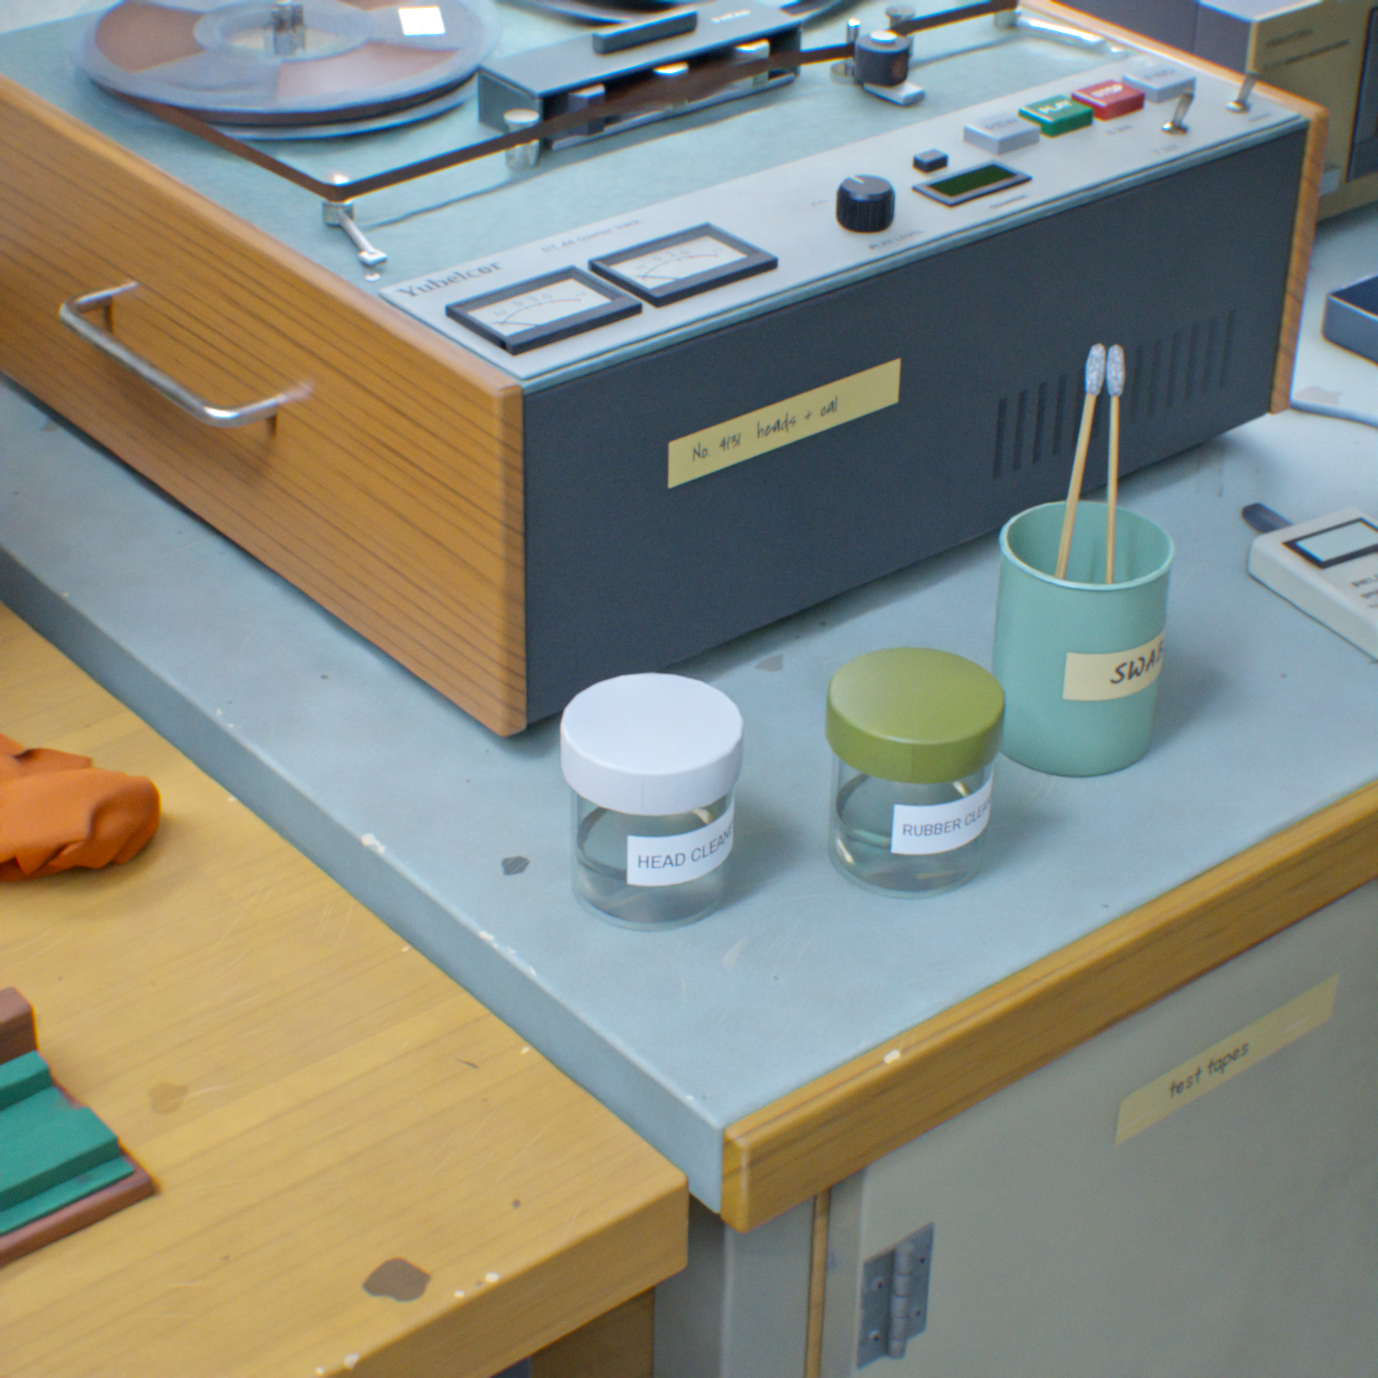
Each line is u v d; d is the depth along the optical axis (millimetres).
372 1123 905
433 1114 909
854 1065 932
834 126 1188
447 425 1013
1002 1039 966
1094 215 1143
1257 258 1222
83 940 979
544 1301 868
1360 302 1388
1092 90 1201
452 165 1120
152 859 1018
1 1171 857
